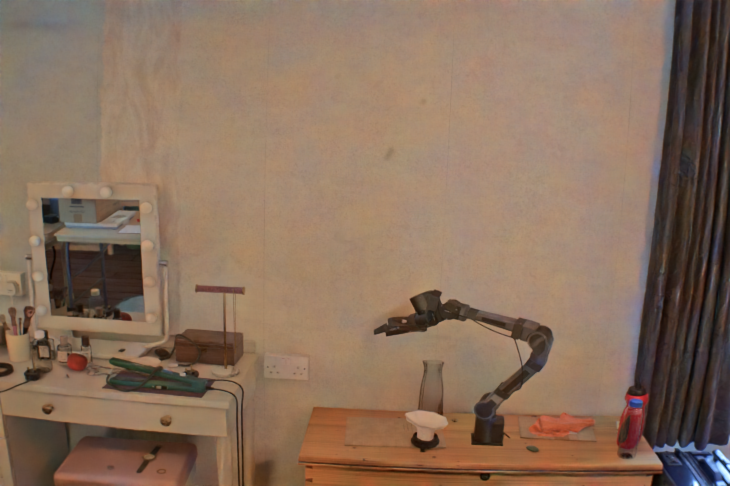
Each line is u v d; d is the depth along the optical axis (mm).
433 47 2213
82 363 2136
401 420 2339
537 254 2340
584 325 2385
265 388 2481
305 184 2324
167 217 2366
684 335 2244
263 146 2303
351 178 2313
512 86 2229
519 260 2347
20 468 2165
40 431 2319
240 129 2294
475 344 2415
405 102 2255
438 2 2182
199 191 2343
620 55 2190
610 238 2318
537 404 2453
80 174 2347
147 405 2026
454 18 2191
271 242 2369
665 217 2164
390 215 2334
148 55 2253
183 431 2039
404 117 2265
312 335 2432
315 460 2075
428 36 2207
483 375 2437
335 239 2358
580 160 2269
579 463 2055
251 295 2411
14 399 2047
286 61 2242
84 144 2324
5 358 2213
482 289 2373
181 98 2279
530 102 2237
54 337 2361
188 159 2321
